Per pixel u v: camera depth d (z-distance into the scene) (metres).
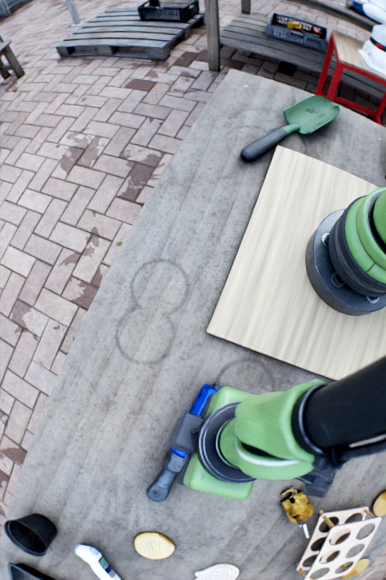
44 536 0.366
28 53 2.036
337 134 0.571
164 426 0.467
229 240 0.531
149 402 0.478
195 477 0.214
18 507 0.438
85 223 1.464
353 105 1.386
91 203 1.488
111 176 1.518
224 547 0.399
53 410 0.485
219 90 0.624
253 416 0.162
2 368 1.328
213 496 0.430
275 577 0.363
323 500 0.406
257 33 1.465
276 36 1.417
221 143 0.582
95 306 0.523
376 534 0.359
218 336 0.484
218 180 0.561
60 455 0.465
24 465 0.462
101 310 0.521
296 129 0.560
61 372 0.501
